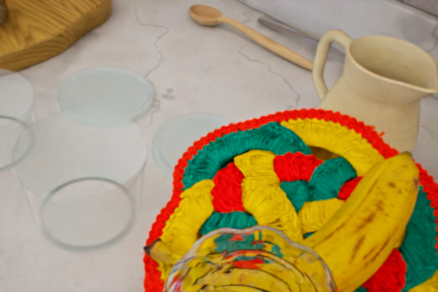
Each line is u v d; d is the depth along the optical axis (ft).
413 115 1.409
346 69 1.406
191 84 1.923
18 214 1.370
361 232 0.851
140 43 2.115
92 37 2.114
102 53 2.027
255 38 2.148
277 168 1.118
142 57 2.034
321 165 1.094
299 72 2.065
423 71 1.434
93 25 2.144
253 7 2.460
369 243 0.839
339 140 1.151
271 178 1.096
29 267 1.248
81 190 1.458
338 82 1.479
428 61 1.418
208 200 1.073
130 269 1.273
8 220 1.351
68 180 1.480
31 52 1.870
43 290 1.204
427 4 1.909
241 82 1.967
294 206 1.040
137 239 1.345
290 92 1.948
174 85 1.906
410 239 0.964
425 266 0.937
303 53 2.187
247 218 1.044
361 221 0.865
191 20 2.315
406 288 0.928
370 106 1.379
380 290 0.928
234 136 1.196
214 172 1.149
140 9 2.348
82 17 2.051
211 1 2.486
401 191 0.903
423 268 0.938
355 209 0.887
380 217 0.866
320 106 1.547
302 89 1.972
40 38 1.882
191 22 2.300
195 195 1.089
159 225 1.076
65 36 1.973
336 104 1.457
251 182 1.091
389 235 0.857
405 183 0.916
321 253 0.840
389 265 0.941
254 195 1.074
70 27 1.989
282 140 1.149
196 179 1.139
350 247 0.837
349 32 2.149
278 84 1.982
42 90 1.802
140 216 1.406
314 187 1.076
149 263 1.024
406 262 0.951
